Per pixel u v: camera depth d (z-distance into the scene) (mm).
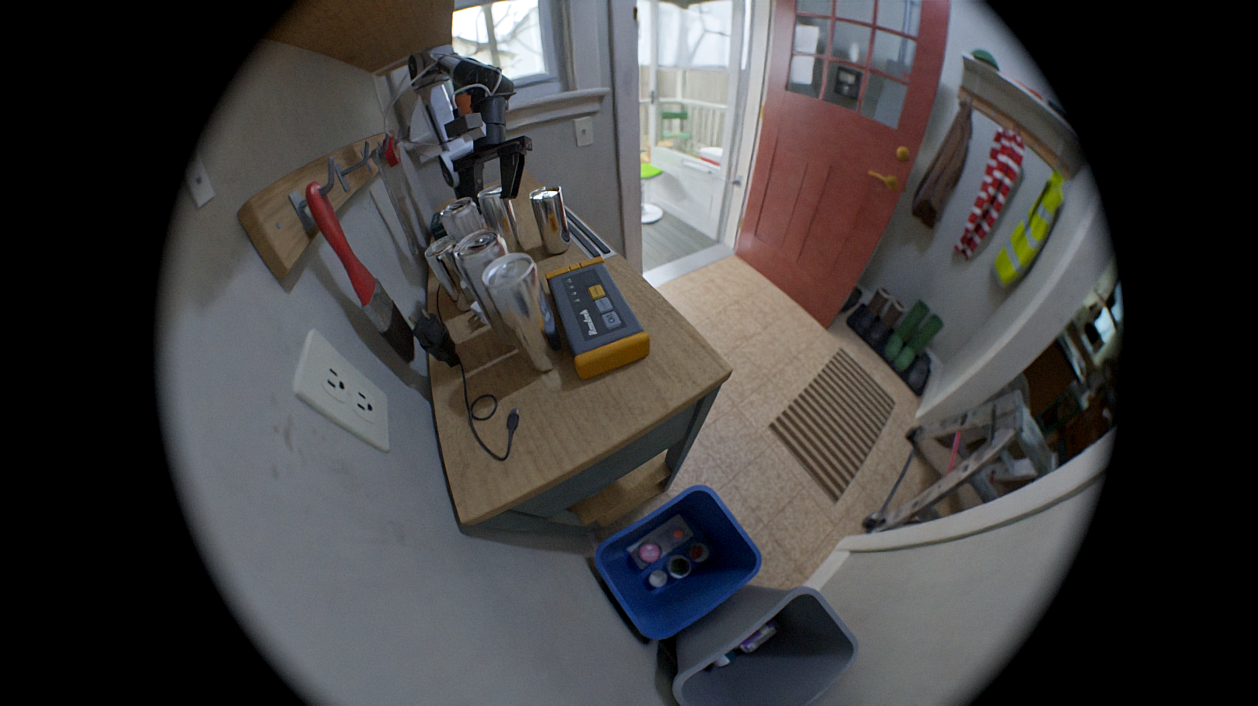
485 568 220
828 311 1432
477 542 242
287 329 96
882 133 677
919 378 1168
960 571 196
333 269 171
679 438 450
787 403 1235
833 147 926
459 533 221
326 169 138
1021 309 445
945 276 996
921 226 1027
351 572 72
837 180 1010
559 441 268
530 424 279
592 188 1048
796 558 804
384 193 343
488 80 269
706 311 1612
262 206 56
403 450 207
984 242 671
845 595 495
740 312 1604
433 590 129
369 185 279
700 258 1929
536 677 137
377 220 301
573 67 645
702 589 607
